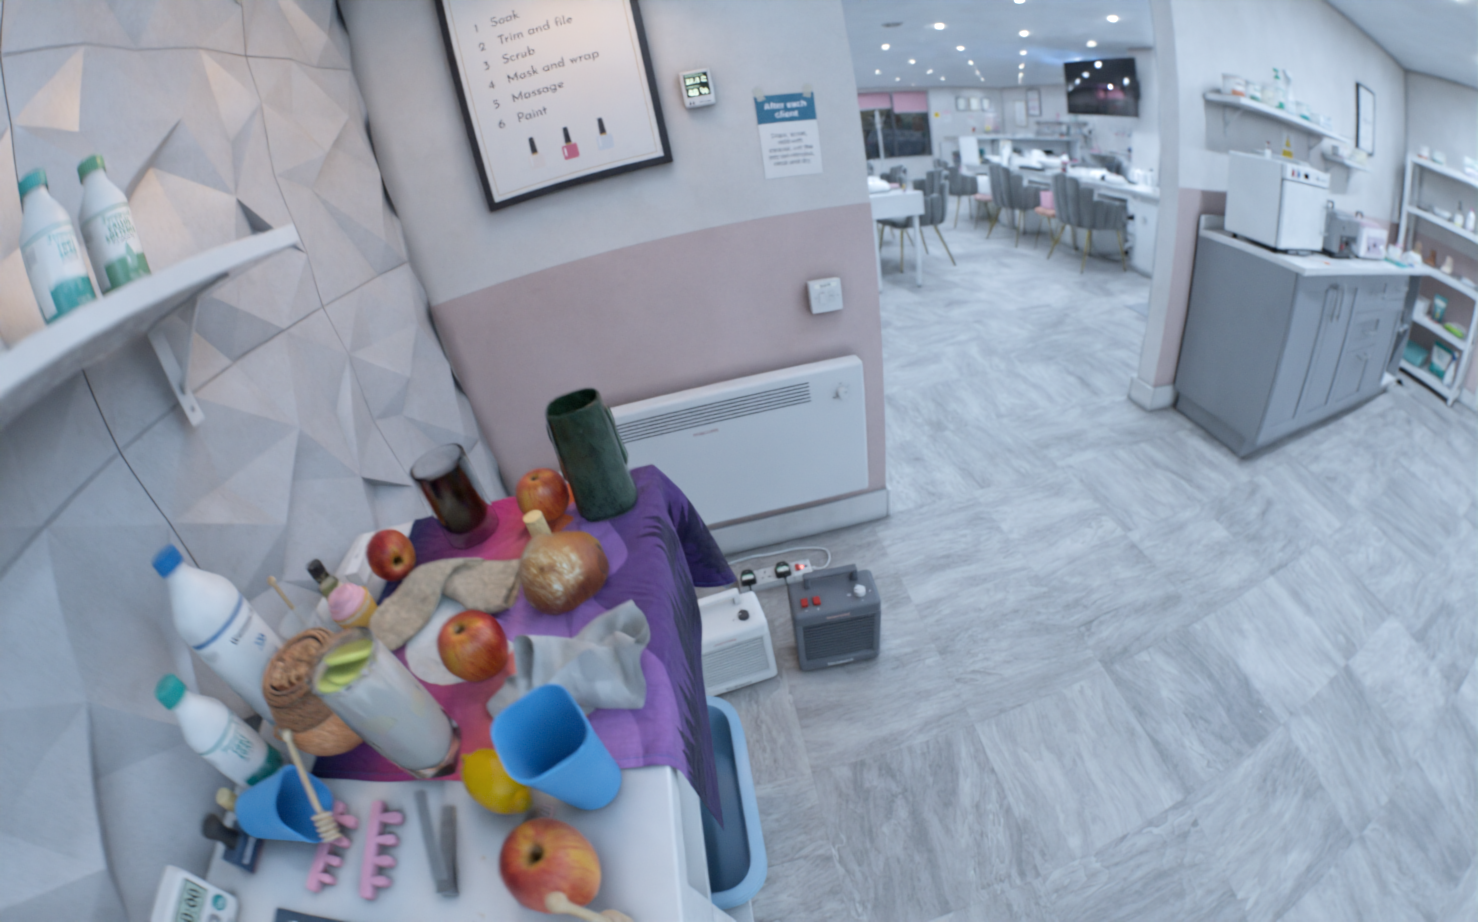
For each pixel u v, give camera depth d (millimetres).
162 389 410
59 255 177
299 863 294
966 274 3974
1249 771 725
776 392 1405
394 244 1042
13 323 178
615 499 633
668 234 1221
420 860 310
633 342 1365
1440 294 1191
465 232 1137
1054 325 2889
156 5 240
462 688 459
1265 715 807
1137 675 1063
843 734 1180
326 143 745
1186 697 956
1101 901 667
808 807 1041
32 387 165
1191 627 1106
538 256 1204
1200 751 830
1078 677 1123
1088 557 1430
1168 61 1142
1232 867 577
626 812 341
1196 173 1362
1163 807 770
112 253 243
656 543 595
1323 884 400
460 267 1183
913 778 1042
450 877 290
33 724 151
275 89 579
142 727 281
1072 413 2082
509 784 333
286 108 630
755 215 1219
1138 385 1997
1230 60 1059
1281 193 1019
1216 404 1655
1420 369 1461
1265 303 1257
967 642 1312
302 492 678
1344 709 677
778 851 966
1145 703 994
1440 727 408
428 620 542
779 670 1377
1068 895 708
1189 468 1613
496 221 1137
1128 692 1036
